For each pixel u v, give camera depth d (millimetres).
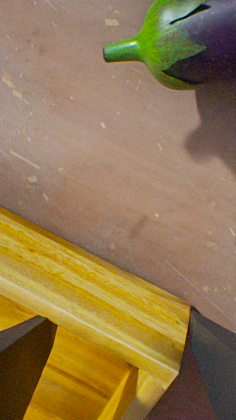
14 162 204
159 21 119
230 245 188
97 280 194
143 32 128
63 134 189
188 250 196
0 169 209
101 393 249
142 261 208
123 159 185
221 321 209
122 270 208
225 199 179
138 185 189
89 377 246
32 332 156
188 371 232
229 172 173
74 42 168
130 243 205
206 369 163
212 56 118
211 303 206
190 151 174
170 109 168
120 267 214
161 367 166
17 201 215
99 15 160
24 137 196
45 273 184
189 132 170
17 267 181
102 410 256
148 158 181
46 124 189
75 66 172
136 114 174
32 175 205
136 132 177
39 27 170
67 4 162
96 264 204
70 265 196
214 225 186
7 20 173
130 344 168
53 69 176
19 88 185
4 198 217
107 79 171
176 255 200
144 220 196
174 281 207
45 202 210
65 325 172
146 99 169
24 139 196
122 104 174
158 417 259
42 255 194
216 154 171
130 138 179
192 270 201
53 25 168
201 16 115
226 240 187
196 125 168
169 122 171
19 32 173
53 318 172
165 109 169
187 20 116
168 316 191
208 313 210
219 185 177
